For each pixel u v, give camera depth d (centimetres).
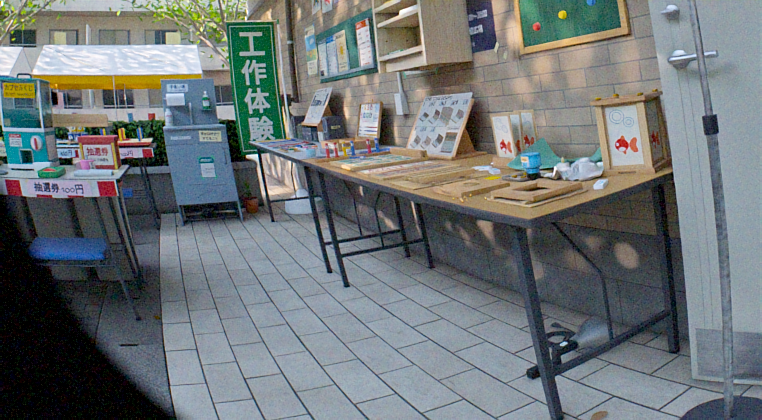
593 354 113.1
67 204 160.4
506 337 157.8
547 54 190.7
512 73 205.6
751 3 114.0
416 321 173.8
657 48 127.9
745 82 113.8
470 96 216.6
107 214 175.6
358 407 103.6
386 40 251.4
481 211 110.8
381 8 244.0
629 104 136.0
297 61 444.7
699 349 112.4
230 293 185.4
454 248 242.4
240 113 380.1
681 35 124.2
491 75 215.8
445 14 221.6
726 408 86.4
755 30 113.1
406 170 175.7
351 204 352.8
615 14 166.4
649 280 153.1
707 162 117.9
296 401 100.9
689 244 118.5
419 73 262.1
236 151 408.1
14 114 130.9
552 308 183.0
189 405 81.1
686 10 123.7
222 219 341.7
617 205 165.0
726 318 91.0
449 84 240.4
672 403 101.7
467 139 216.1
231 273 214.8
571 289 180.0
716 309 111.6
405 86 274.4
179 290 175.6
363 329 163.1
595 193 116.1
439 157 207.9
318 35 387.1
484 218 110.0
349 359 135.6
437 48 215.5
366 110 302.0
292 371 120.3
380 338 155.7
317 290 204.5
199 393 90.1
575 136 179.9
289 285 207.8
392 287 214.3
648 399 106.0
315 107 360.4
